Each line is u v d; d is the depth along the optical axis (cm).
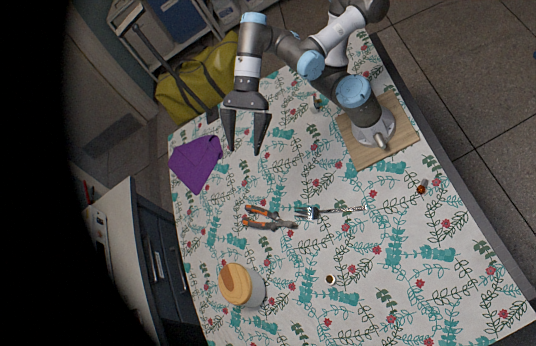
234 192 96.8
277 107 114.6
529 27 225.2
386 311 77.3
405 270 83.7
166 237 92.6
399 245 87.7
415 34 228.2
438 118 193.4
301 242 88.1
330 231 90.1
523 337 128.1
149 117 204.1
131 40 184.9
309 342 71.1
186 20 211.0
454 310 77.2
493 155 179.5
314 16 246.8
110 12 161.1
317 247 87.4
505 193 168.0
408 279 82.3
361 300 79.0
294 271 83.0
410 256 85.9
